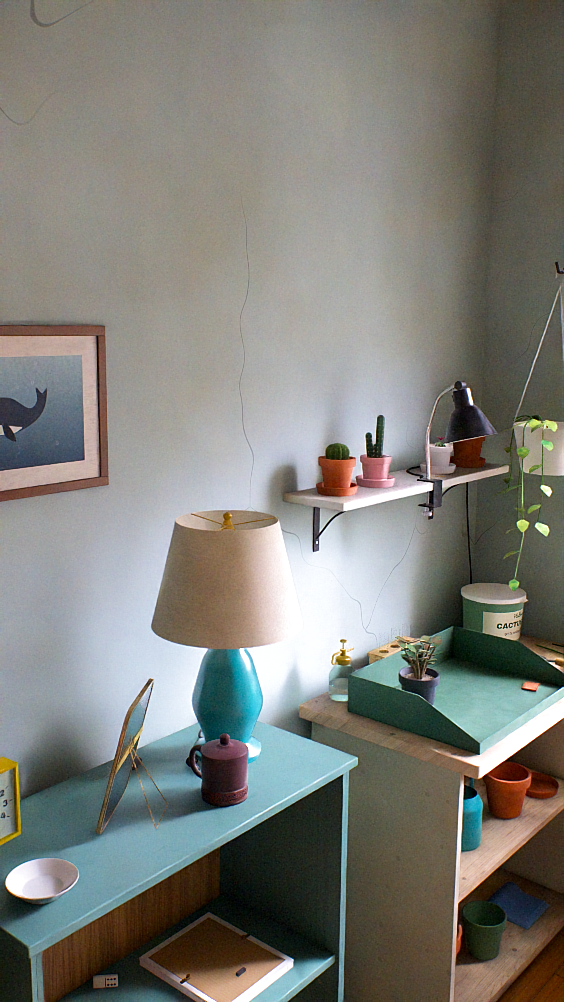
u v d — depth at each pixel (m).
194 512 1.907
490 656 2.598
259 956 1.940
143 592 1.944
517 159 2.757
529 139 2.726
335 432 2.378
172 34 1.821
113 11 1.711
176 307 1.916
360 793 2.313
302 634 2.377
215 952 1.951
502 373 2.876
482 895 2.836
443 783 2.150
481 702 2.360
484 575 3.008
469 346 2.837
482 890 2.862
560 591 2.847
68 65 1.653
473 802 2.403
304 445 2.289
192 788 1.772
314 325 2.262
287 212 2.138
